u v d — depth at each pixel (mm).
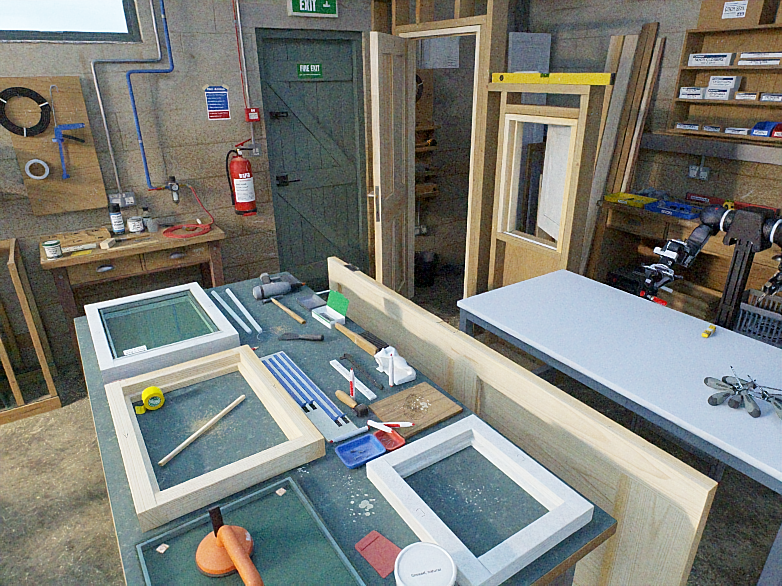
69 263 2851
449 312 4123
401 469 1280
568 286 2551
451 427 1390
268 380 1586
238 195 3552
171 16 3114
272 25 3445
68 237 3103
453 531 1131
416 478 1278
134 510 1192
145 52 3101
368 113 4055
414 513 1122
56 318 3309
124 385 1568
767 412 1609
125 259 3056
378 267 3435
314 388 1634
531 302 2381
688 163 3738
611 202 3705
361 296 2488
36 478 2474
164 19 3052
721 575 1969
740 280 2247
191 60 3251
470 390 1911
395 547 1091
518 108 2841
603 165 4137
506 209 3143
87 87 3000
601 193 4178
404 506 1142
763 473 1419
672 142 3702
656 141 3797
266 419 1500
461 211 4940
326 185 4158
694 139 3574
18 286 2691
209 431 1452
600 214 4231
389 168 3441
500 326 2190
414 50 3643
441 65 4275
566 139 2842
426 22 3310
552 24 4417
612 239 3917
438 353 2064
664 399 1677
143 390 1601
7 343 3183
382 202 3292
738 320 3246
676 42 3618
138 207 3362
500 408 1811
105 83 3042
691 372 1824
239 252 3844
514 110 2868
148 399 1526
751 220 2130
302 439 1331
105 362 1693
